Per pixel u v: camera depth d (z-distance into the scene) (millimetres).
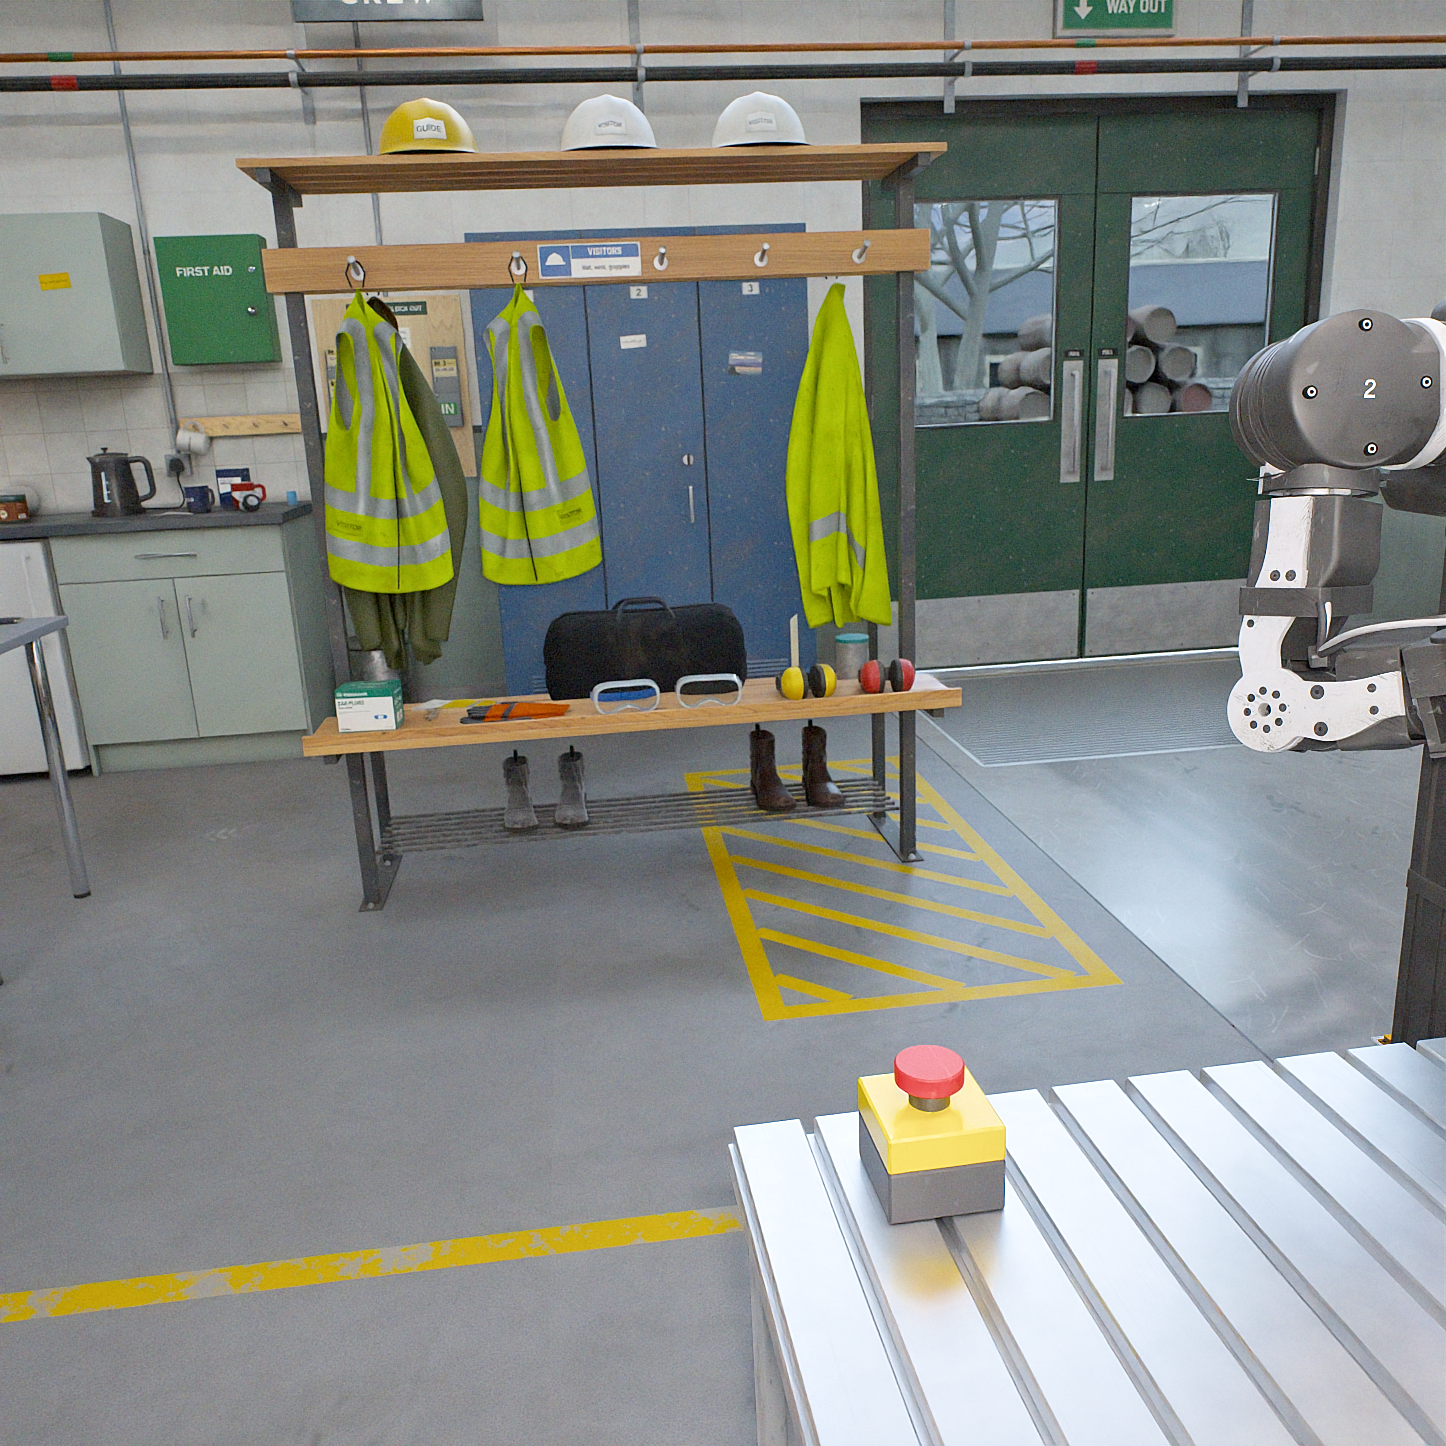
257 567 4167
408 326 4553
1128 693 4778
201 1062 2320
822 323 2906
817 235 2741
